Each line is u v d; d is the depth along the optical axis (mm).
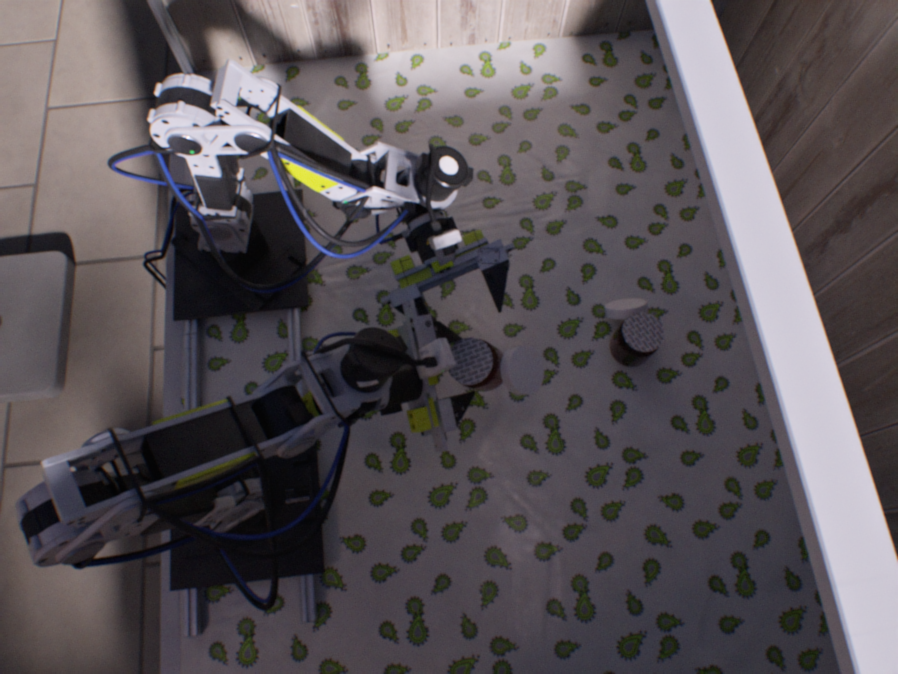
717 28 421
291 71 1326
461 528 1027
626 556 1014
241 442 705
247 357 1119
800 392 339
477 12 1273
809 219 1120
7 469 1824
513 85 1318
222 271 1133
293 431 732
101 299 2003
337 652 964
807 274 1144
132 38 2352
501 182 1240
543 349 1128
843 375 1075
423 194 904
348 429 758
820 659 964
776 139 1190
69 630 1685
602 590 997
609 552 1016
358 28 1274
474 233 958
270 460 1024
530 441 1074
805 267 1148
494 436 1076
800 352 346
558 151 1265
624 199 1230
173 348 1126
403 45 1331
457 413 887
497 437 1076
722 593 996
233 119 757
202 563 980
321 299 1156
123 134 2209
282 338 1131
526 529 1027
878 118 928
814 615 985
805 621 982
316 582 998
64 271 1968
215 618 978
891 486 986
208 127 770
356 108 1296
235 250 1064
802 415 334
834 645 309
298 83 1316
